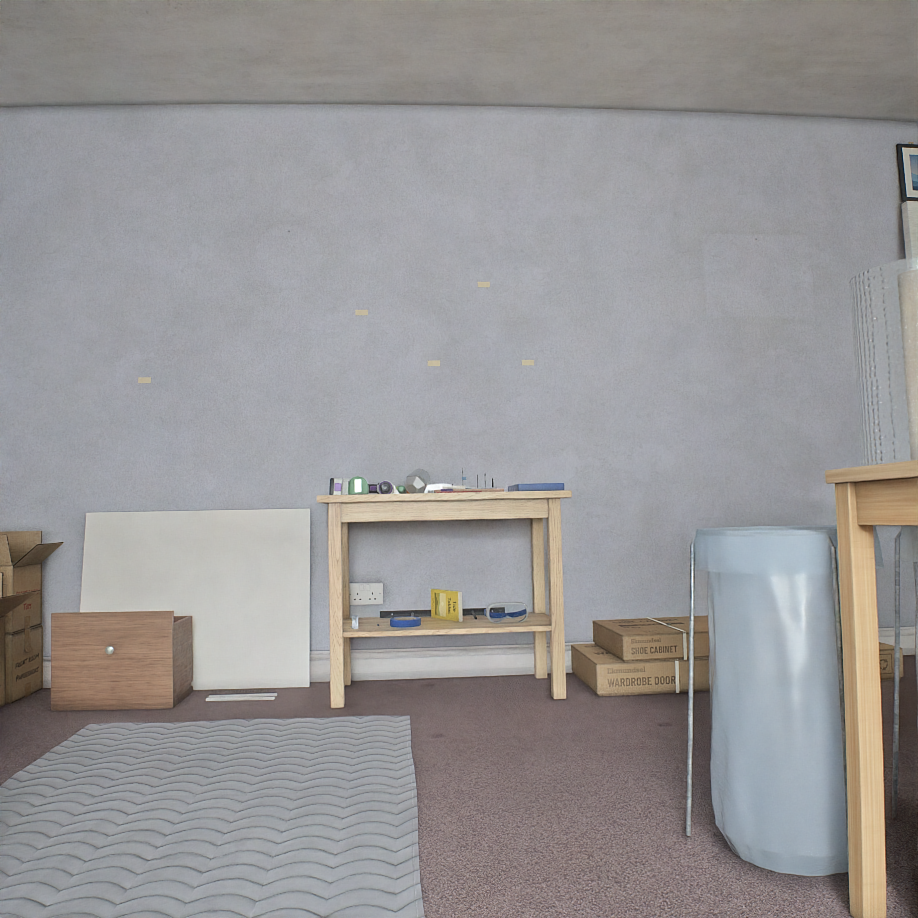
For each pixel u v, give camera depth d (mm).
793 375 3358
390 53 2940
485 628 2727
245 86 3138
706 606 3253
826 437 3347
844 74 3108
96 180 3205
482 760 2055
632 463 3276
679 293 3348
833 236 3422
